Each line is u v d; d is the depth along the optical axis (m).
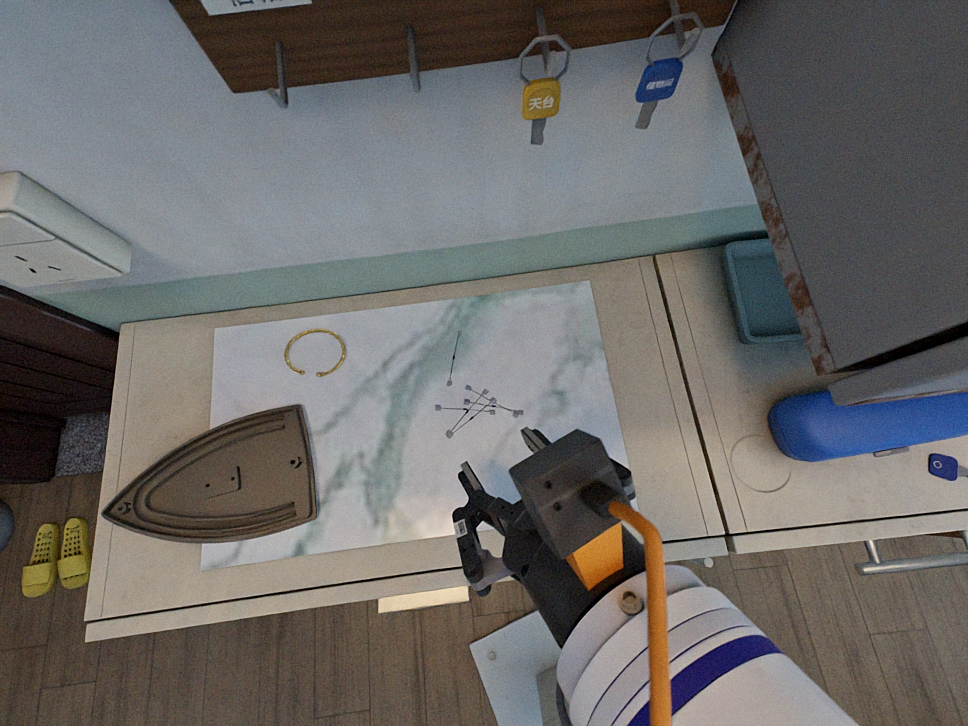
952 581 1.233
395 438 0.443
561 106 0.287
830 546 1.267
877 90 0.167
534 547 0.283
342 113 0.273
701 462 0.426
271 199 0.336
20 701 1.249
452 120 0.286
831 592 1.236
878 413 0.382
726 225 0.453
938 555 0.458
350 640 1.251
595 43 0.239
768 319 0.458
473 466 0.432
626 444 0.433
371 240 0.399
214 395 0.464
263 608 0.409
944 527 0.404
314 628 1.263
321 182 0.325
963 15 0.138
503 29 0.226
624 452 0.430
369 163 0.312
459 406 0.449
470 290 0.487
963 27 0.138
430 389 0.455
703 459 0.427
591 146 0.323
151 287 0.434
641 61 0.265
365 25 0.216
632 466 0.428
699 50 0.264
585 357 0.458
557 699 0.229
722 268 0.481
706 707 0.166
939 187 0.150
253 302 0.484
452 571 0.410
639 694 0.178
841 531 0.406
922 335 0.162
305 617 1.272
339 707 1.209
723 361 0.452
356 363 0.467
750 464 0.424
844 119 0.182
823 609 1.225
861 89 0.174
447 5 0.212
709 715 0.164
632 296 0.476
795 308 0.221
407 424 0.446
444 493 0.426
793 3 0.202
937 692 1.166
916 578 1.238
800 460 0.408
